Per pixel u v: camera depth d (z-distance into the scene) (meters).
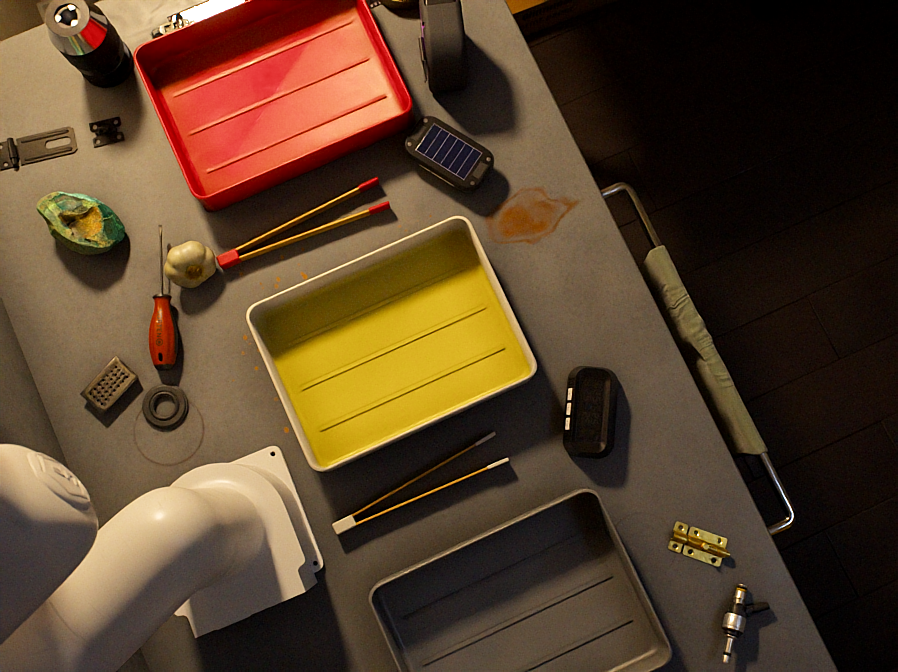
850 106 1.930
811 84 1.936
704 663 0.901
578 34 1.947
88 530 0.478
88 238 0.918
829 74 1.940
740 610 0.892
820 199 1.902
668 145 1.915
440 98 0.980
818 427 1.835
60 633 0.626
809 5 1.961
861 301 1.871
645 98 1.929
